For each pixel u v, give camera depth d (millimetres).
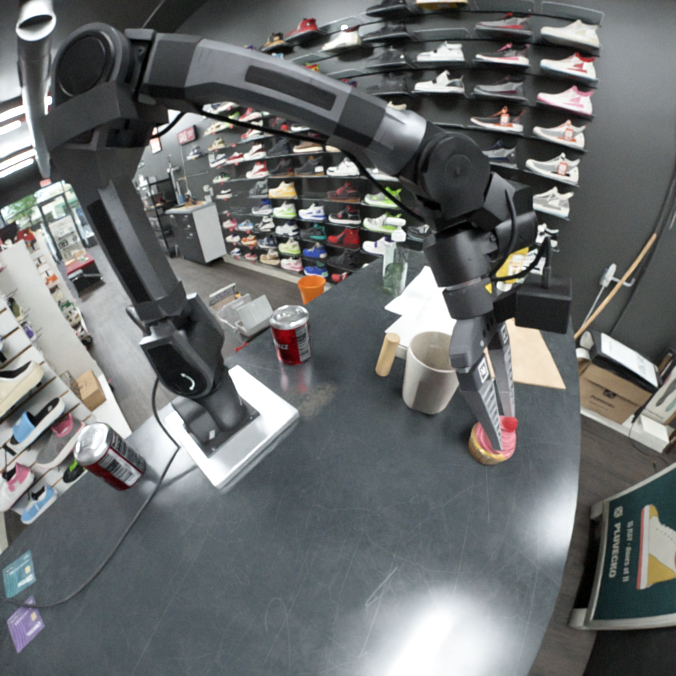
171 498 282
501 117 970
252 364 470
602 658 368
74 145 94
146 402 1686
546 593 177
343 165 1744
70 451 667
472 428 356
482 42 790
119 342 2263
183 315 263
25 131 1943
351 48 1139
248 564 231
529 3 467
